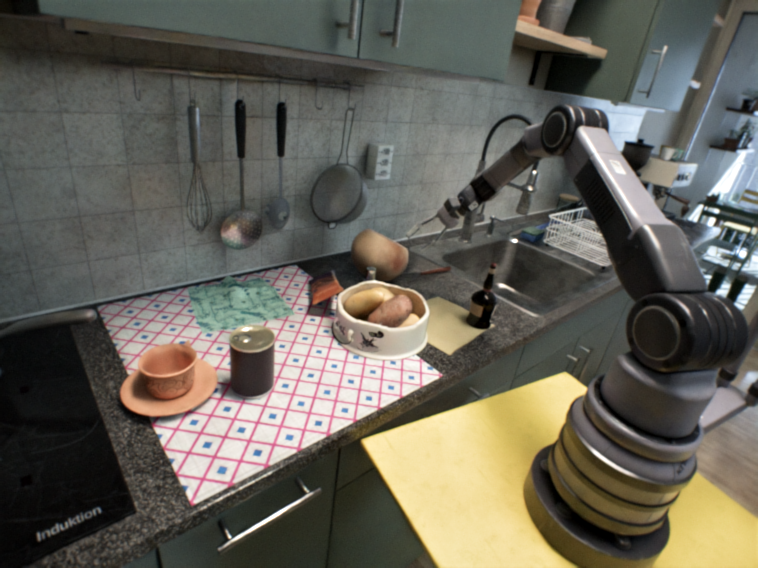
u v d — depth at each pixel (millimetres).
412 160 1402
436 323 1043
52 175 792
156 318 910
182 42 594
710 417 603
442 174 1530
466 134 1525
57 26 710
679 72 1710
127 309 925
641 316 516
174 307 957
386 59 769
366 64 804
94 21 500
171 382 675
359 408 750
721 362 489
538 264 1627
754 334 630
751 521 681
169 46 830
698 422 552
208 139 953
